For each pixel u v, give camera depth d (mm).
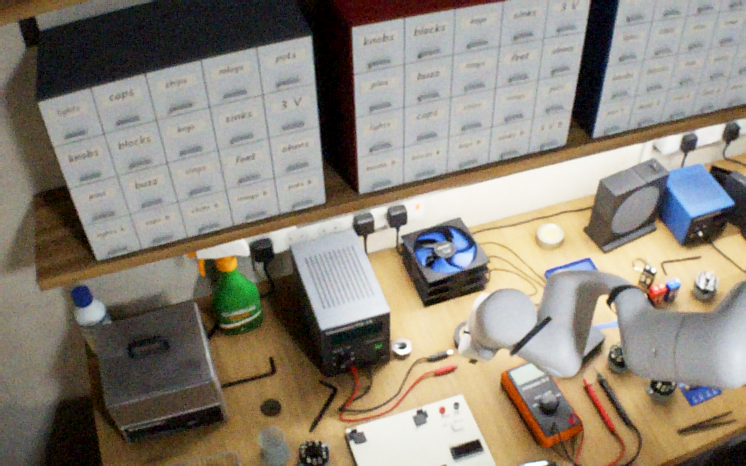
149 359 1175
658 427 1232
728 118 1278
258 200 1068
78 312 1262
